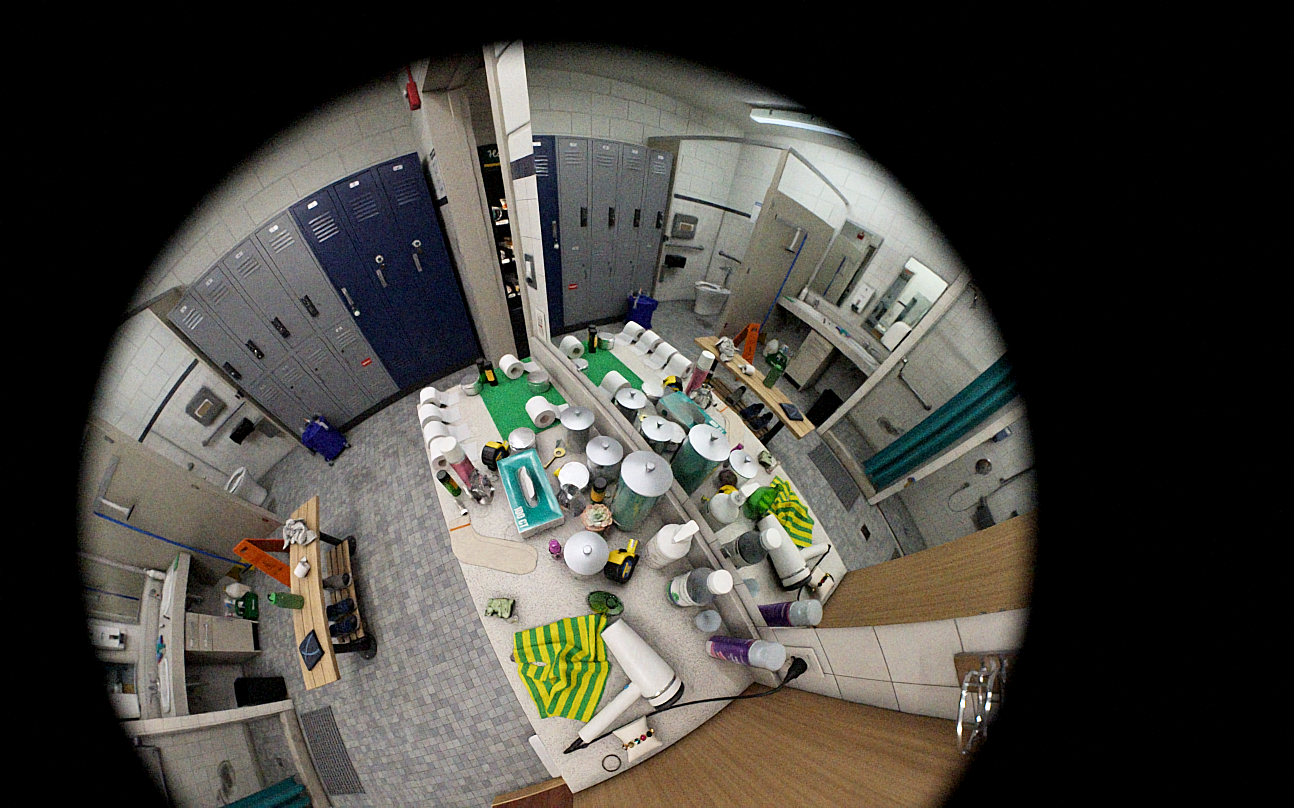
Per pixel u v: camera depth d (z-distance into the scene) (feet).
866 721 0.479
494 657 4.162
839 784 0.347
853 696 0.636
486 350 6.618
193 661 2.187
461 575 4.771
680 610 1.751
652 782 1.074
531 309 2.373
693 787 0.868
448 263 4.201
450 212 2.628
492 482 2.252
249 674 3.686
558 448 2.332
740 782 0.719
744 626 1.431
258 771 2.303
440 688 3.935
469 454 2.387
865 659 0.583
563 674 1.494
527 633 1.730
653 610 1.768
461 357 6.929
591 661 1.606
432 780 3.154
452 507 2.180
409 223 2.895
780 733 0.846
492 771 3.290
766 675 1.298
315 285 2.879
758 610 1.322
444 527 5.179
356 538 5.200
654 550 1.628
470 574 1.944
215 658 2.759
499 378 2.820
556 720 1.501
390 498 5.558
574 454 2.319
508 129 0.594
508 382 2.775
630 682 1.579
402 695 3.856
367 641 4.246
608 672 1.591
